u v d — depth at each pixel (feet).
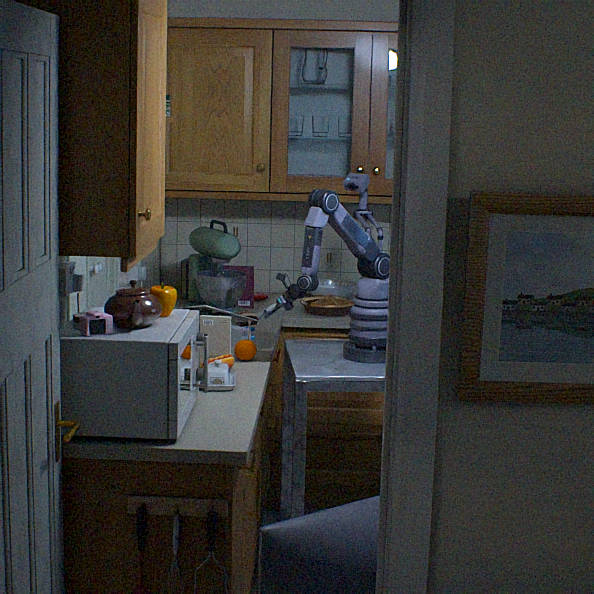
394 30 16.219
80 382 10.067
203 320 13.145
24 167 8.356
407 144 6.234
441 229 6.246
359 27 16.231
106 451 10.044
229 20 16.287
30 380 8.667
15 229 8.220
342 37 16.339
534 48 6.128
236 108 16.574
